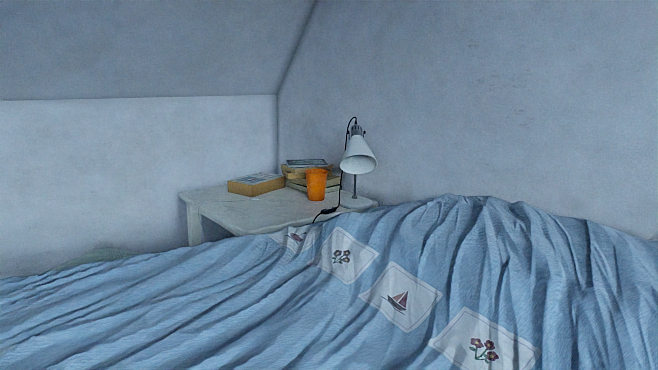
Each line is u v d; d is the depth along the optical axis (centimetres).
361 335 71.7
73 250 207.3
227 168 235.7
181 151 222.3
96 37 175.3
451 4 137.9
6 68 172.1
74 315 76.7
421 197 158.2
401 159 164.6
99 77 190.8
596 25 104.1
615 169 104.2
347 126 190.3
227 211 161.3
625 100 100.8
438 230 90.4
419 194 158.9
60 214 201.6
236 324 75.3
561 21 110.7
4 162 187.5
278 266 94.9
